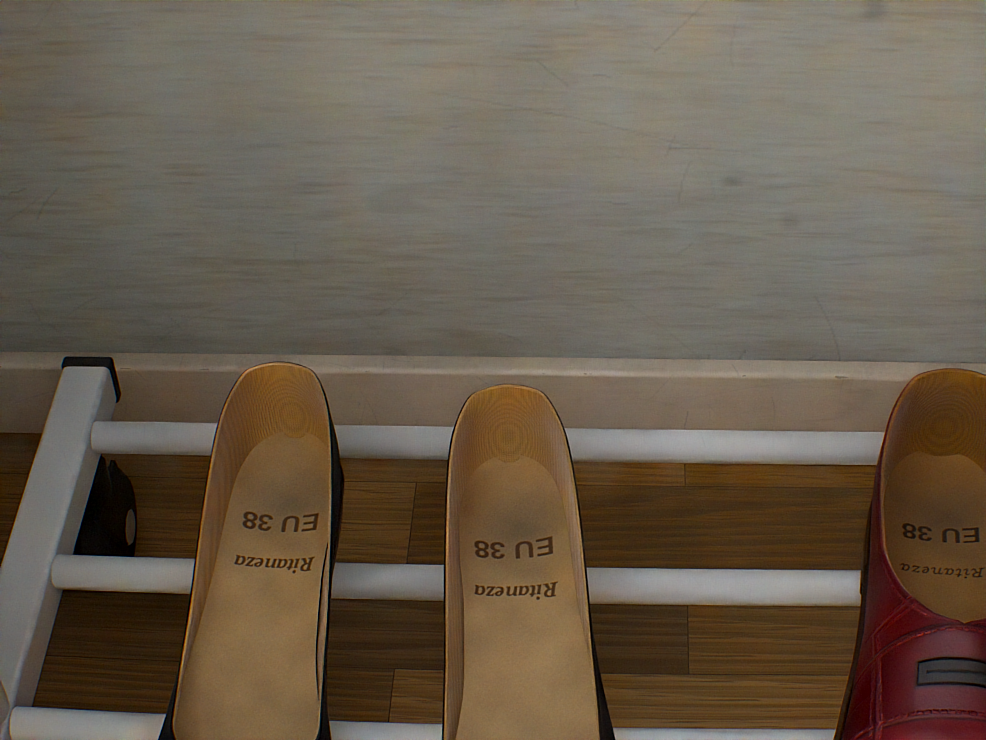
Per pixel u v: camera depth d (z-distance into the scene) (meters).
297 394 0.791
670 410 1.010
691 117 0.893
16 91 0.891
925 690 0.682
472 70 0.878
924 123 0.890
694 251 0.951
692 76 0.876
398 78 0.882
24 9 0.858
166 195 0.935
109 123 0.904
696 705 0.897
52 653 0.923
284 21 0.861
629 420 1.016
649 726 0.889
